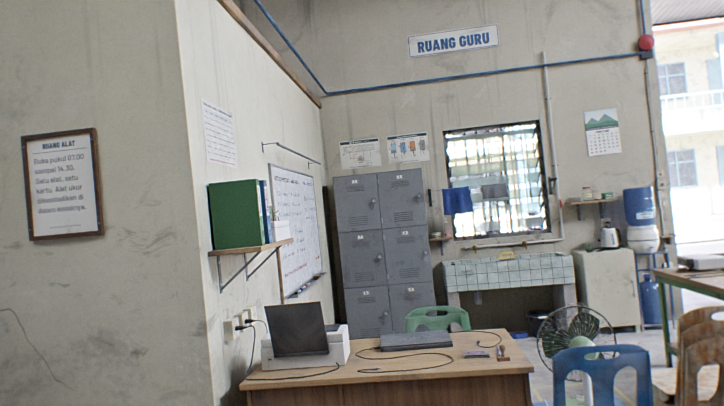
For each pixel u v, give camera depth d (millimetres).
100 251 2256
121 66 2246
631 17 5428
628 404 3433
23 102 2298
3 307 2308
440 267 5644
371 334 5274
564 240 5500
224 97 2711
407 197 5236
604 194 5317
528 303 5541
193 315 2208
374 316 5272
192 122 2267
